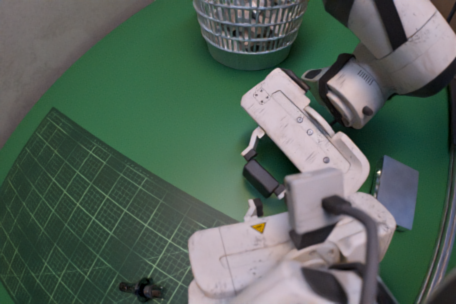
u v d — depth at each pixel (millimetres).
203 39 545
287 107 288
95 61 537
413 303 264
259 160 395
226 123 429
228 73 486
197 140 415
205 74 487
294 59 503
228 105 447
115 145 417
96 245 330
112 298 292
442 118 428
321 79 265
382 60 193
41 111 472
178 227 345
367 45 197
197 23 581
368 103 237
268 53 440
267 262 164
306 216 129
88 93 484
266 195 305
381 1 143
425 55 145
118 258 322
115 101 466
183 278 311
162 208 359
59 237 333
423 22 133
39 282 290
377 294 91
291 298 80
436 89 163
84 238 335
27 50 410
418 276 285
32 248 319
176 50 530
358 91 234
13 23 327
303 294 79
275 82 293
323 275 100
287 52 484
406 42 152
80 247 327
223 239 194
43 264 308
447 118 429
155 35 566
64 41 506
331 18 592
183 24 583
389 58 179
